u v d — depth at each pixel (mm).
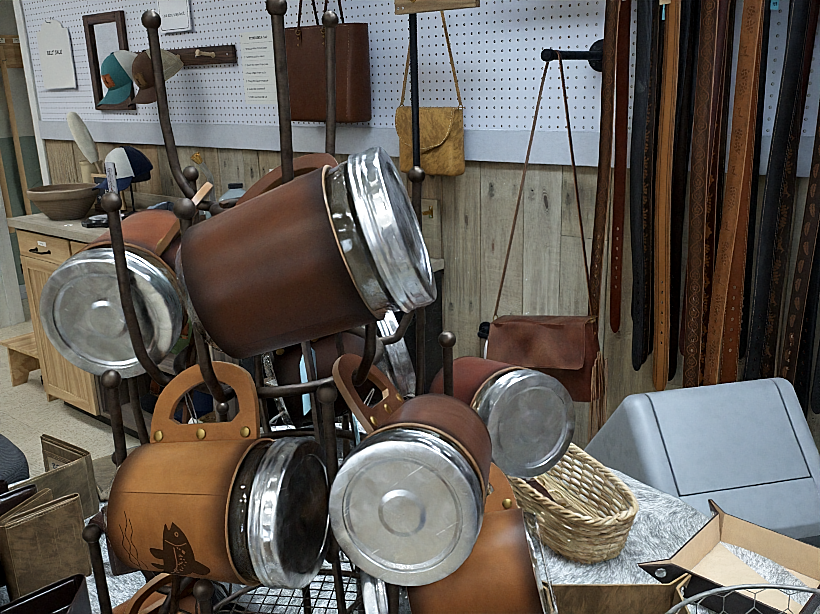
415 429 642
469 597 485
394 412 499
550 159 2069
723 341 1780
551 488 1073
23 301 5351
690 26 1695
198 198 503
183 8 2893
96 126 3469
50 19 3526
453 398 523
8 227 5217
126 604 666
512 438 613
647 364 2057
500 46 2103
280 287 374
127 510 448
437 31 2220
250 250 376
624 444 1418
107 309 489
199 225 402
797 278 1641
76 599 741
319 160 463
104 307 488
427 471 421
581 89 1985
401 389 658
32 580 864
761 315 1688
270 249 373
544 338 1889
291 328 390
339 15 2437
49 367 3414
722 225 1685
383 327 648
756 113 1672
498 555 490
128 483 454
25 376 3851
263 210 383
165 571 459
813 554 864
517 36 2063
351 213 444
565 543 913
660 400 1398
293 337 398
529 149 1842
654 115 1747
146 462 462
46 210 3133
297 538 447
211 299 381
